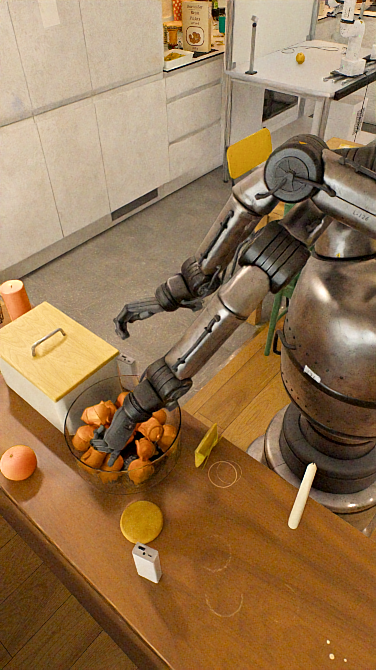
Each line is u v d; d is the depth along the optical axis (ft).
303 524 3.093
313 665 2.533
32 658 4.708
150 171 10.519
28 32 7.072
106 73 8.463
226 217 2.693
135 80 9.103
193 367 2.708
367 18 13.291
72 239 9.961
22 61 7.199
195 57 10.168
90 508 3.198
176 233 10.461
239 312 2.464
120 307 8.641
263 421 6.746
